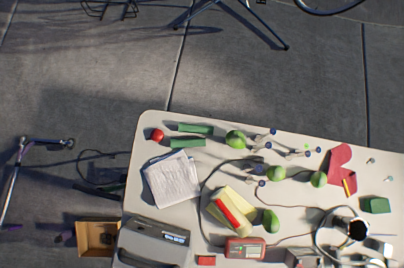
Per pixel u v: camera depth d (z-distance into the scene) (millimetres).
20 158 1292
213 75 1526
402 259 637
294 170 684
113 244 1289
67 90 1479
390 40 1667
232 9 1651
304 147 699
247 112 1485
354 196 673
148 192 659
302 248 620
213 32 1597
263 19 1643
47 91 1474
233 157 686
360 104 1537
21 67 1506
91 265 1259
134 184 662
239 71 1539
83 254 1171
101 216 1327
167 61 1537
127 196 654
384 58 1631
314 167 688
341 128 1491
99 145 1413
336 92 1545
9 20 1590
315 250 636
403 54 1644
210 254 629
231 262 625
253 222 651
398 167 697
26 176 1350
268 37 1609
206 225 646
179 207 654
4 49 1531
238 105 1492
